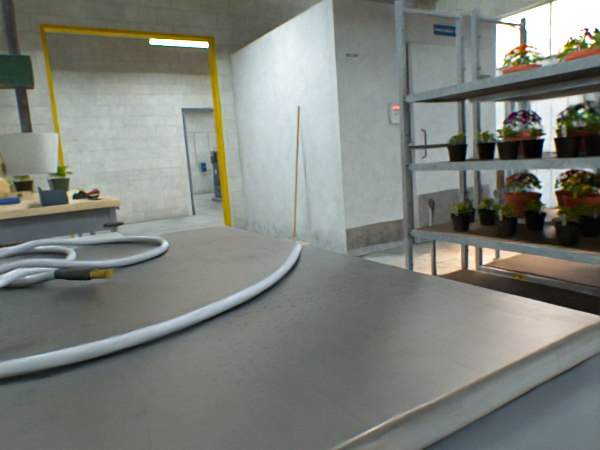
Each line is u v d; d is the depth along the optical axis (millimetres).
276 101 5302
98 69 8161
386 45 4548
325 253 360
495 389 151
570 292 2456
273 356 180
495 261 3205
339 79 4287
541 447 153
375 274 288
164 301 264
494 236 2400
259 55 5503
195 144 15263
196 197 14156
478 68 2946
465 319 204
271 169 5632
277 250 386
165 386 162
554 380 179
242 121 6167
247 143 6125
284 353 182
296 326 210
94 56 8110
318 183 4770
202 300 261
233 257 371
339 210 4512
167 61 8775
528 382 160
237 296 244
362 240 4581
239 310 239
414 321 206
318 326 208
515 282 2699
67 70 7908
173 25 5810
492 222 2698
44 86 5130
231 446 125
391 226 4770
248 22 6334
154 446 128
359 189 4522
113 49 8261
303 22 4610
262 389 155
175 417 142
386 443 126
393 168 4733
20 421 146
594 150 2139
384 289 256
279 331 206
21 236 2413
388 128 4652
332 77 4319
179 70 8908
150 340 204
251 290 254
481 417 158
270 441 126
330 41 4271
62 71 7870
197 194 15443
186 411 145
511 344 175
